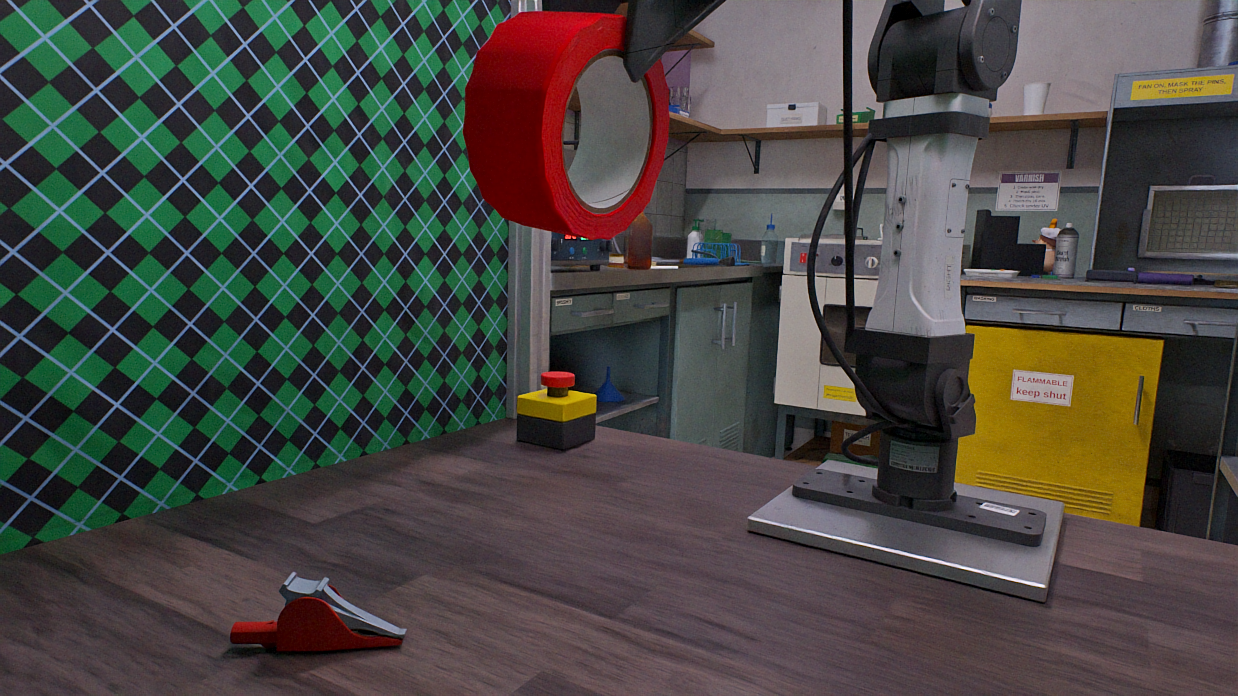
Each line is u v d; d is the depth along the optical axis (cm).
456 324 94.5
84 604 50.7
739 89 363.1
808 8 344.1
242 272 70.8
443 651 46.0
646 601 53.1
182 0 64.3
